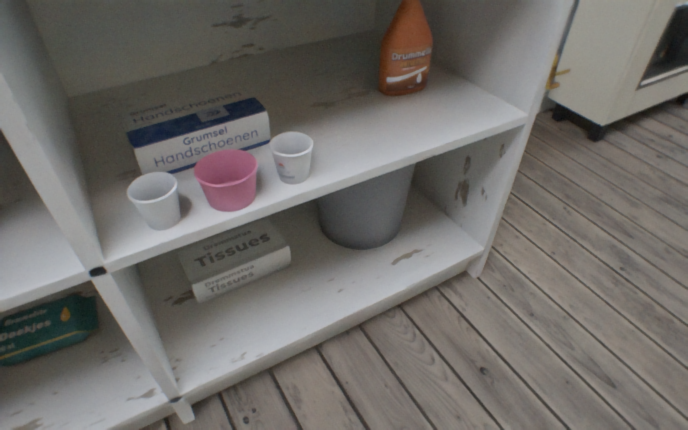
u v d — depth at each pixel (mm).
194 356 857
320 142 741
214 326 910
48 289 520
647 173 1511
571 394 915
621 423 866
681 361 968
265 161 700
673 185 1460
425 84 881
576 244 1251
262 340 886
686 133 1717
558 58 1670
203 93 739
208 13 918
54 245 561
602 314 1068
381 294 973
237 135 693
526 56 773
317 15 1048
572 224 1313
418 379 947
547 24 714
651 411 883
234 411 895
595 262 1199
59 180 450
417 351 999
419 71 844
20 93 413
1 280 517
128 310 607
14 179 669
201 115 681
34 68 562
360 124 785
